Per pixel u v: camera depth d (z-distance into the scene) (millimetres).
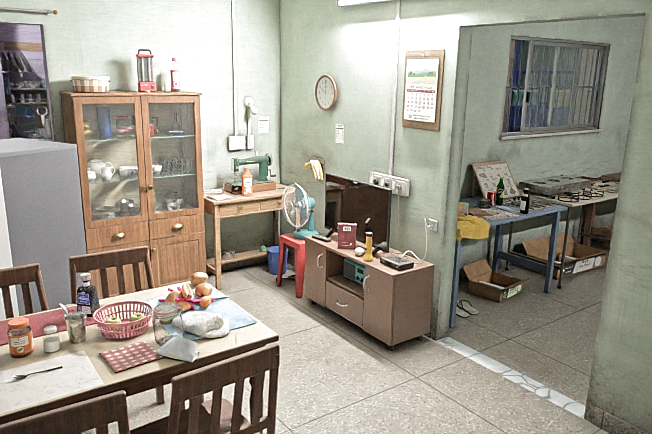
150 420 2888
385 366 3467
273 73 4958
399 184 3851
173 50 4398
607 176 5742
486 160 4835
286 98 4957
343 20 4173
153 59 4323
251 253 5067
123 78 4224
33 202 3054
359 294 3821
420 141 3689
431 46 3504
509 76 8040
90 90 3835
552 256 4602
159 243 4271
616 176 5728
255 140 4996
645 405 2696
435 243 3697
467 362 3535
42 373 1904
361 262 3713
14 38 6861
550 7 2826
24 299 2575
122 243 4103
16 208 2970
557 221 4531
